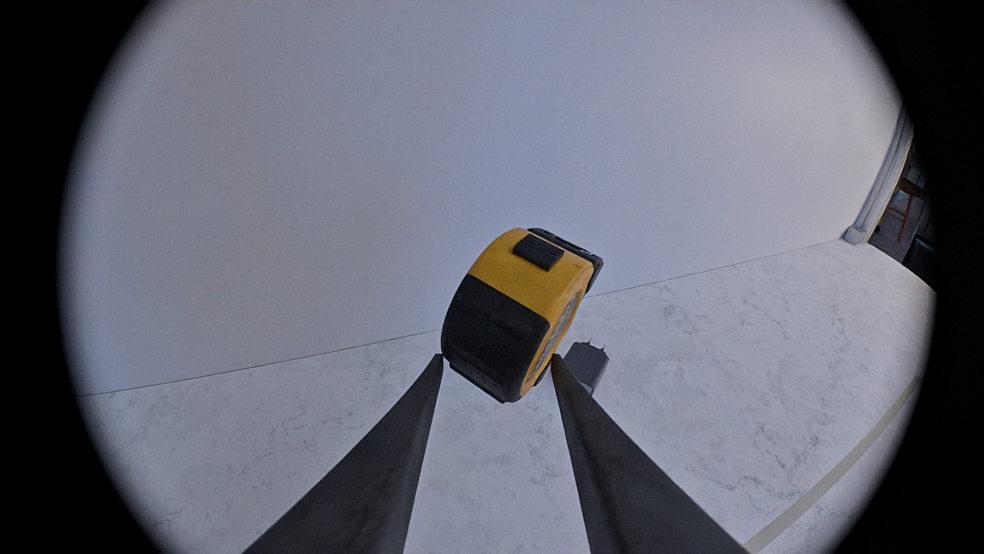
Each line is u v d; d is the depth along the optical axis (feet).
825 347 1.772
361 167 1.177
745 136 1.762
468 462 1.203
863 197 2.701
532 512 1.085
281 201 1.137
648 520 0.264
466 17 1.048
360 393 1.384
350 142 1.123
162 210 1.005
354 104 1.068
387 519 0.277
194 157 0.971
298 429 1.236
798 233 2.525
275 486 1.068
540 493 1.135
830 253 2.659
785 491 1.150
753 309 1.998
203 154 0.977
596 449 0.352
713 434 1.340
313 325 1.430
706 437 1.329
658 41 1.311
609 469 0.323
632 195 1.689
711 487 1.168
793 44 1.552
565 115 1.344
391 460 0.335
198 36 0.823
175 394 1.276
